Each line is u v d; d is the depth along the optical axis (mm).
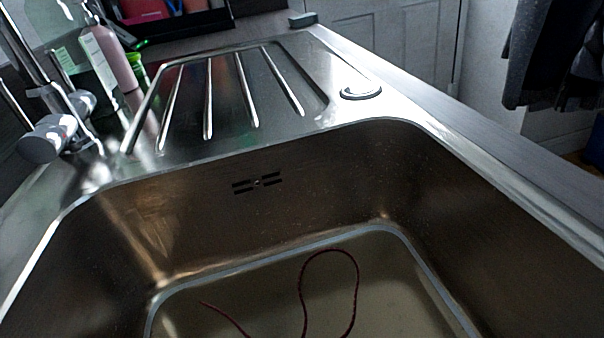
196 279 428
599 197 236
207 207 392
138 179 353
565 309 223
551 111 1524
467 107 378
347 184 430
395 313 356
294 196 417
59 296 283
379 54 1664
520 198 244
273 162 385
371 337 339
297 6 1257
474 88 1767
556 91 1231
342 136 392
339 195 436
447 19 1662
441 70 1810
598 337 204
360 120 389
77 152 416
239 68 659
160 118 506
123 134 454
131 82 618
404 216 441
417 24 1636
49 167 403
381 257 420
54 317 270
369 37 1606
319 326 357
